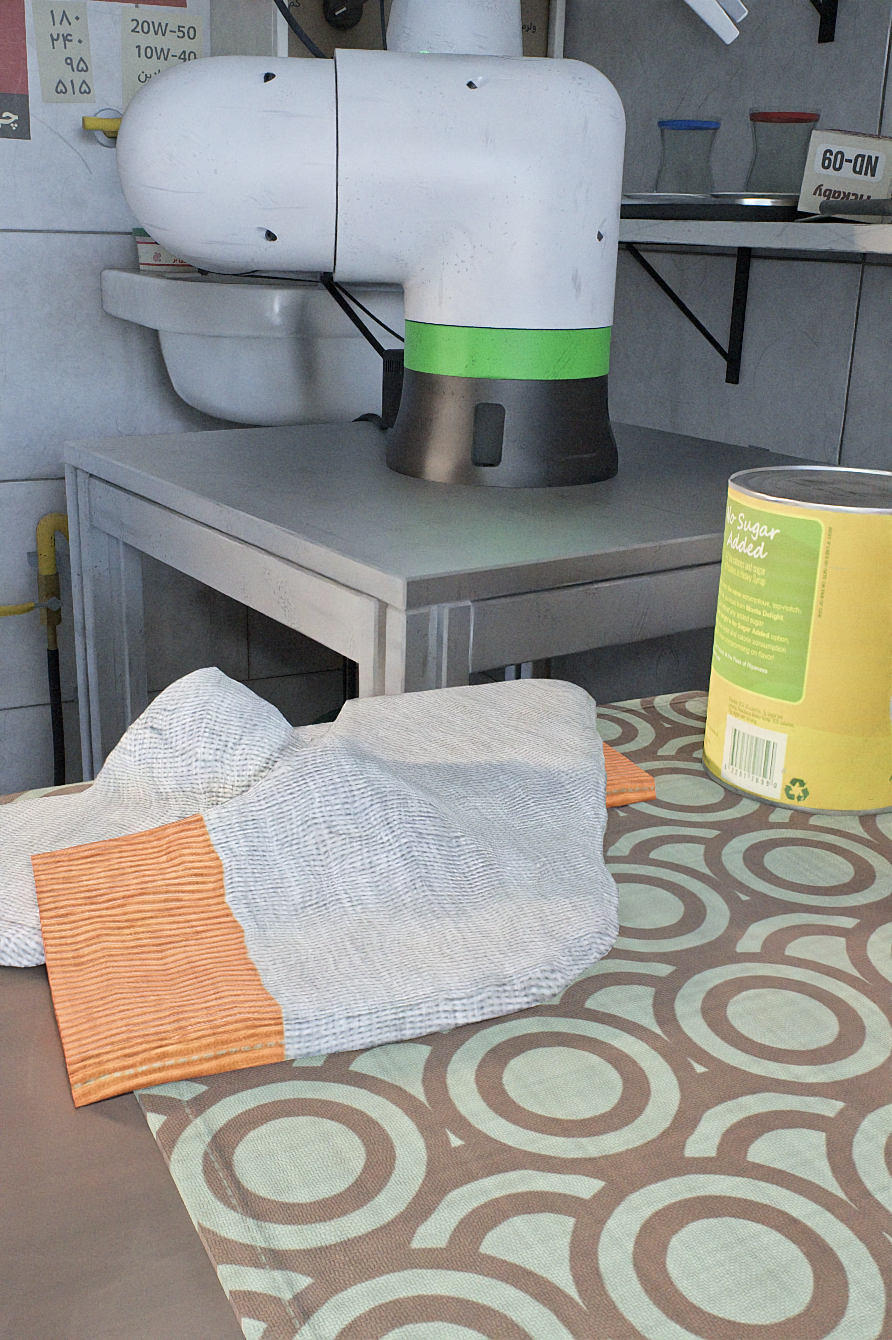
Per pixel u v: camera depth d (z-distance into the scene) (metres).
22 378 1.611
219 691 0.402
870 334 1.167
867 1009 0.332
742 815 0.440
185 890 0.350
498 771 0.427
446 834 0.373
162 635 1.782
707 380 1.377
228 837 0.363
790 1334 0.233
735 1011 0.330
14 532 1.660
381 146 0.779
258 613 1.832
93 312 1.624
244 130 0.776
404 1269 0.245
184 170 0.777
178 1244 0.254
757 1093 0.298
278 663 1.867
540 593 0.673
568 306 0.824
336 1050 0.305
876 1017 0.329
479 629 0.656
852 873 0.403
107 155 1.578
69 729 1.765
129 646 0.994
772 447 1.298
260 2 1.423
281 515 0.743
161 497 0.834
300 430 1.041
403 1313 0.235
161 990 0.316
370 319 1.354
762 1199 0.266
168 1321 0.236
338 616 0.679
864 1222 0.260
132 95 1.569
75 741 1.773
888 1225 0.260
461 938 0.342
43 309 1.598
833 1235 0.257
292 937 0.341
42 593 1.654
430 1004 0.315
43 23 1.507
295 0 1.416
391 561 0.650
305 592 0.704
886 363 1.154
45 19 1.507
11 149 1.532
